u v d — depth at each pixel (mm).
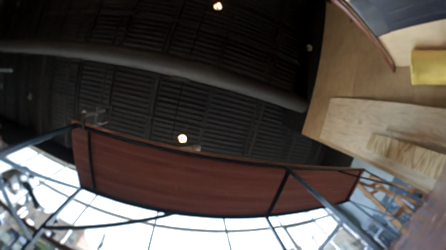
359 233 377
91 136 713
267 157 4772
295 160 5114
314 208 1362
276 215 1202
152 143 825
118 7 2732
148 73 3416
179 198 947
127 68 3237
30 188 741
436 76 518
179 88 3733
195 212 1005
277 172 1083
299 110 3595
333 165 4871
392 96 1401
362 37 1946
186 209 981
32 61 2037
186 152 867
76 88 2875
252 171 1025
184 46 3509
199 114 4006
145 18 3053
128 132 3637
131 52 2362
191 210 993
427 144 739
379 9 501
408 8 319
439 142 561
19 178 632
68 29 2340
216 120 4110
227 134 4313
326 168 1220
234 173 995
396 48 1004
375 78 1724
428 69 589
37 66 2176
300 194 1226
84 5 2307
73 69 2736
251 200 1093
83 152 713
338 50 2623
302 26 4077
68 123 3028
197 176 938
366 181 3296
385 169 1344
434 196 347
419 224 353
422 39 573
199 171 933
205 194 984
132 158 812
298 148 5063
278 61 4156
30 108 2306
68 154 2885
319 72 3236
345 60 2424
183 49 3494
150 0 2910
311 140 5133
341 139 2283
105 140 745
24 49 1288
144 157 830
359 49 2049
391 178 2482
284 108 4514
